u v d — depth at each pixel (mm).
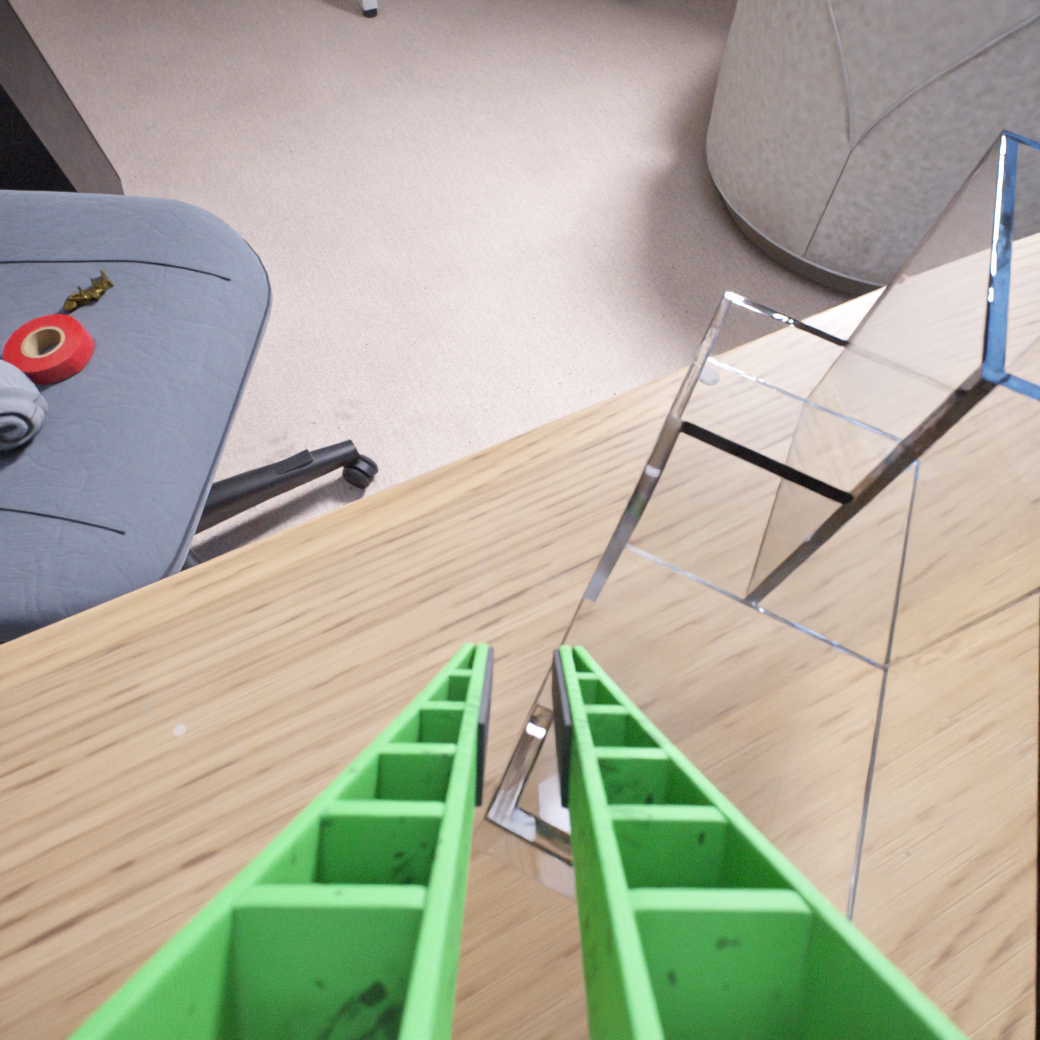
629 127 1543
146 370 607
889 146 997
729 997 50
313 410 1148
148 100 1573
